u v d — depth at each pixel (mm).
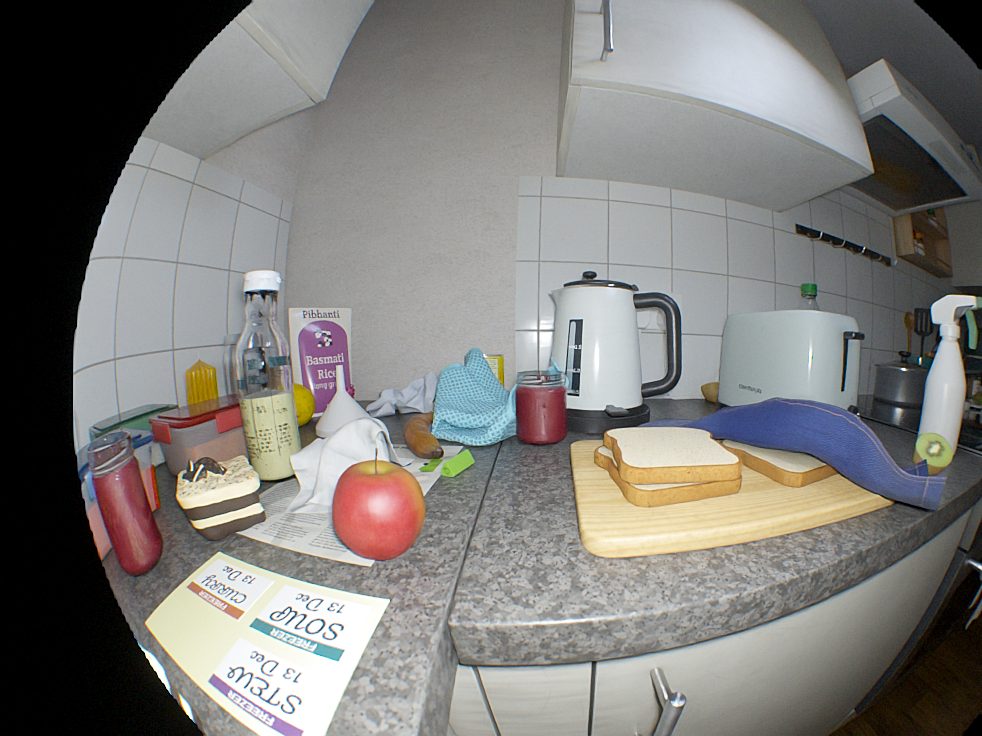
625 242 684
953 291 887
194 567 95
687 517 207
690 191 679
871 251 776
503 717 179
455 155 605
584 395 465
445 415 415
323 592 127
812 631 211
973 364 785
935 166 387
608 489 253
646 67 331
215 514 131
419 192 610
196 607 69
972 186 357
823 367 401
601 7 288
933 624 280
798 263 749
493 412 435
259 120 229
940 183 450
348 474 162
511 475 313
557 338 495
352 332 639
